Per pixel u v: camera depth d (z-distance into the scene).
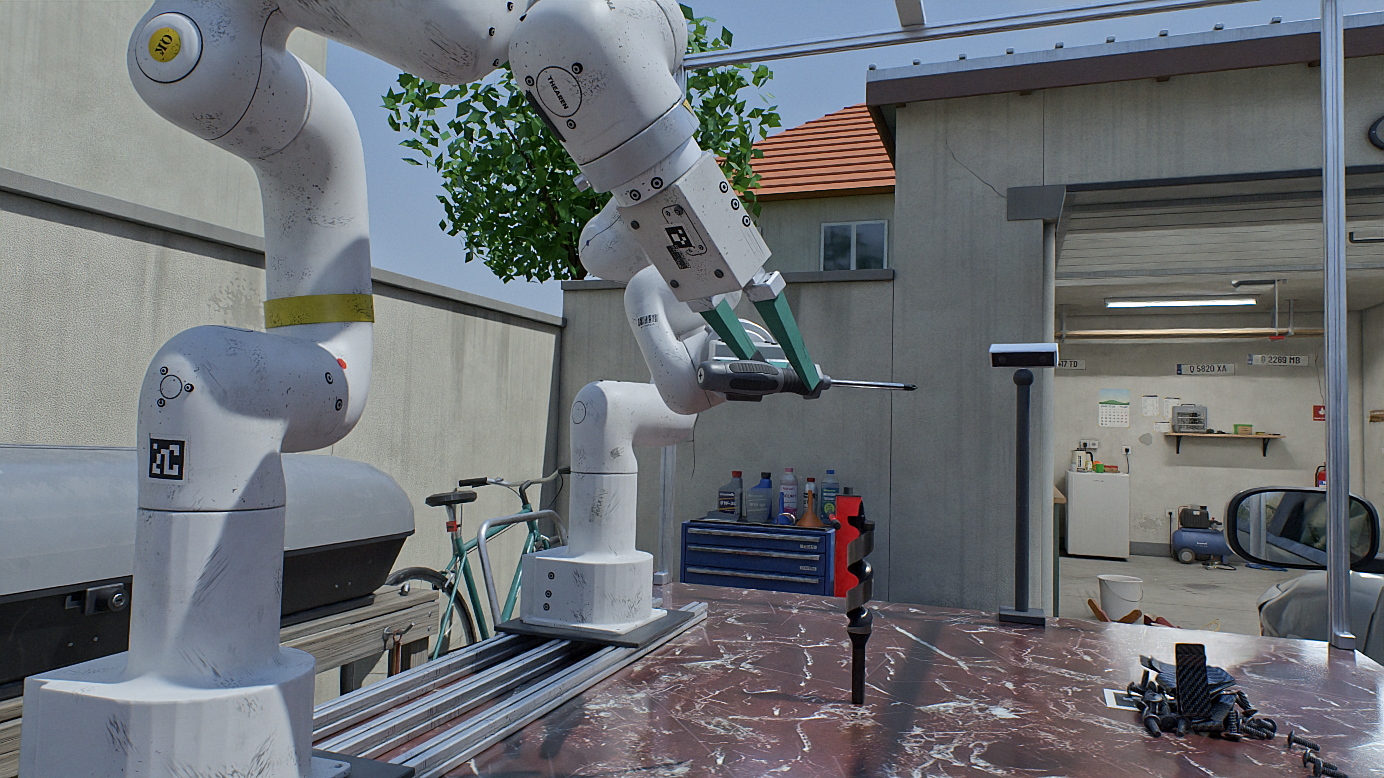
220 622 0.497
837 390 4.153
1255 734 0.754
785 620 1.177
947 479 3.955
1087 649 1.060
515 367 4.260
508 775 0.632
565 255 11.211
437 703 0.727
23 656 1.303
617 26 0.481
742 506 4.282
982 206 3.972
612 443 1.008
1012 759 0.691
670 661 0.953
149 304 2.451
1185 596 6.665
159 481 0.494
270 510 0.523
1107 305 8.126
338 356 0.614
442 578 3.088
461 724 0.677
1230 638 1.141
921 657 1.000
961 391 3.956
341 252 0.635
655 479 4.450
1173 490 8.918
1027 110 3.929
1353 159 3.487
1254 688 0.910
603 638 0.940
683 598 1.310
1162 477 8.960
